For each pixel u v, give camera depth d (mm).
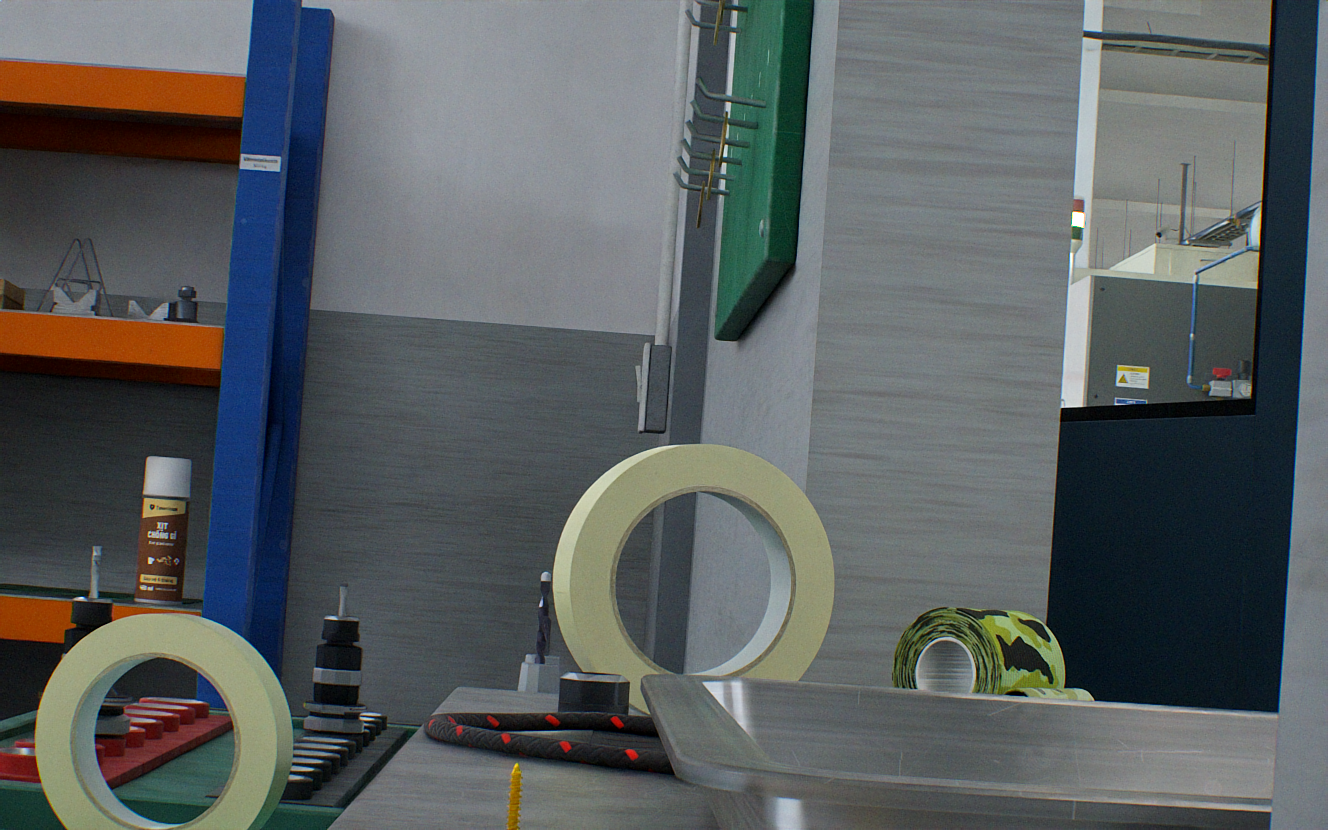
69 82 3642
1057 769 774
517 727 989
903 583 1296
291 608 4113
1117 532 2121
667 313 3849
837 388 1300
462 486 4133
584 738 991
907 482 1298
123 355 3624
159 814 1523
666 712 585
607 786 795
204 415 4124
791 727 773
